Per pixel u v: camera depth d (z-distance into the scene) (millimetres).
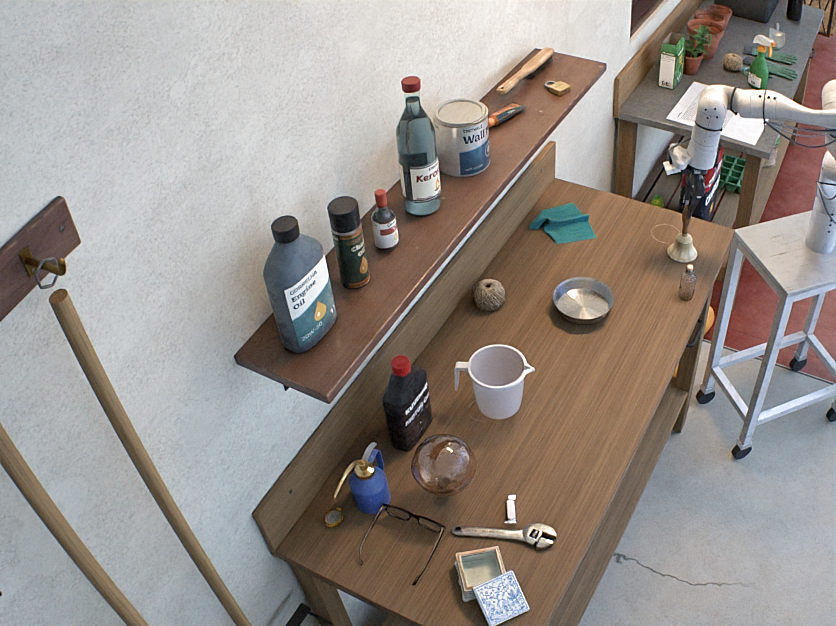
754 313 3308
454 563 1620
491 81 1938
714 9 3376
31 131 829
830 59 4931
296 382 1320
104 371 992
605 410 1884
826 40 5139
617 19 2637
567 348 2018
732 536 2603
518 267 2222
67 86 857
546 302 2128
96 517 1133
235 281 1309
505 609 1526
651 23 3016
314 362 1349
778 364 3114
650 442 2609
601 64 2032
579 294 2129
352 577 1599
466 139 1631
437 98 1729
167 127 1049
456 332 2062
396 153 1652
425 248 1539
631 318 2083
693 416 2954
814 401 2739
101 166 959
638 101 2936
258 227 1321
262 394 1481
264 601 1694
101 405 1016
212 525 1440
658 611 2430
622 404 1894
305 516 1699
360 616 2215
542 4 2054
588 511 1700
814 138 4234
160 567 1318
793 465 2786
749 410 2644
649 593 2476
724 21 3216
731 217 3389
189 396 1282
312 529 1677
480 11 1766
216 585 1376
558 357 1998
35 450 981
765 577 2489
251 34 1137
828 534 2583
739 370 3099
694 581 2496
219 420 1378
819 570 2491
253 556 1605
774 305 3339
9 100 780
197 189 1153
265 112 1237
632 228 2329
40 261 856
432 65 1661
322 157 1423
